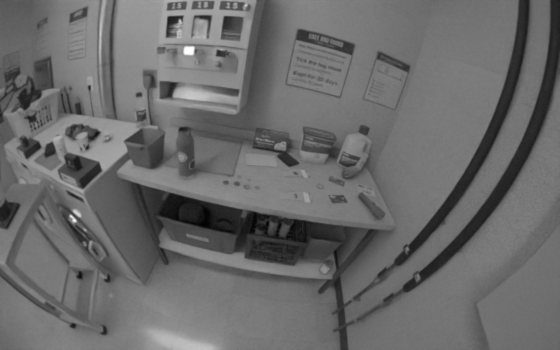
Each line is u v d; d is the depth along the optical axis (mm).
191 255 1093
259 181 865
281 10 786
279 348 909
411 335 503
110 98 993
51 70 835
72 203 585
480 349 189
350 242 1354
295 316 1121
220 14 646
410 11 696
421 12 683
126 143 667
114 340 615
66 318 445
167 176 759
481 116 450
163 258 1166
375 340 691
